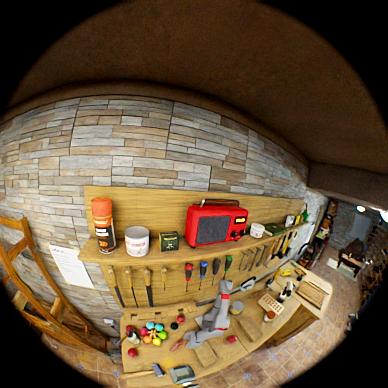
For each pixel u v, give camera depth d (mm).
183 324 564
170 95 368
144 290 497
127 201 381
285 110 347
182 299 615
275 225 660
